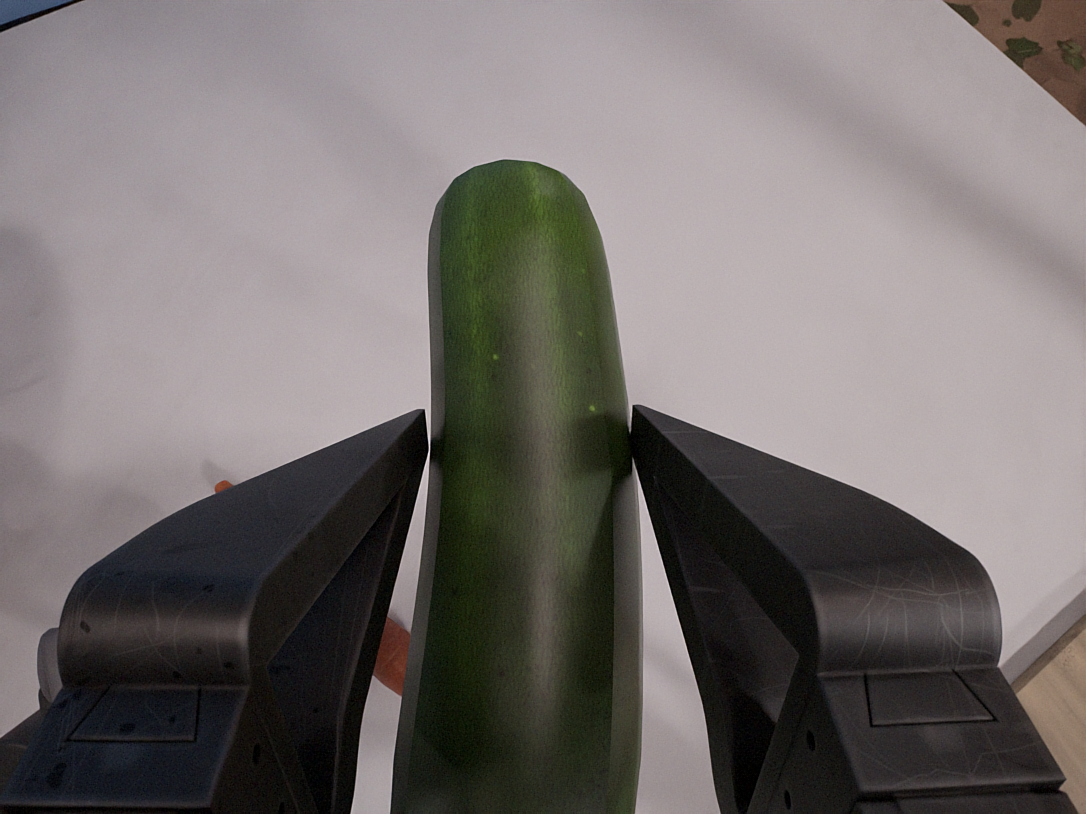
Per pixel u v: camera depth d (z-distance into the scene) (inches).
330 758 3.93
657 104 22.17
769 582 3.24
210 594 2.83
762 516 3.45
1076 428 18.80
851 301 19.87
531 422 5.25
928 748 2.57
